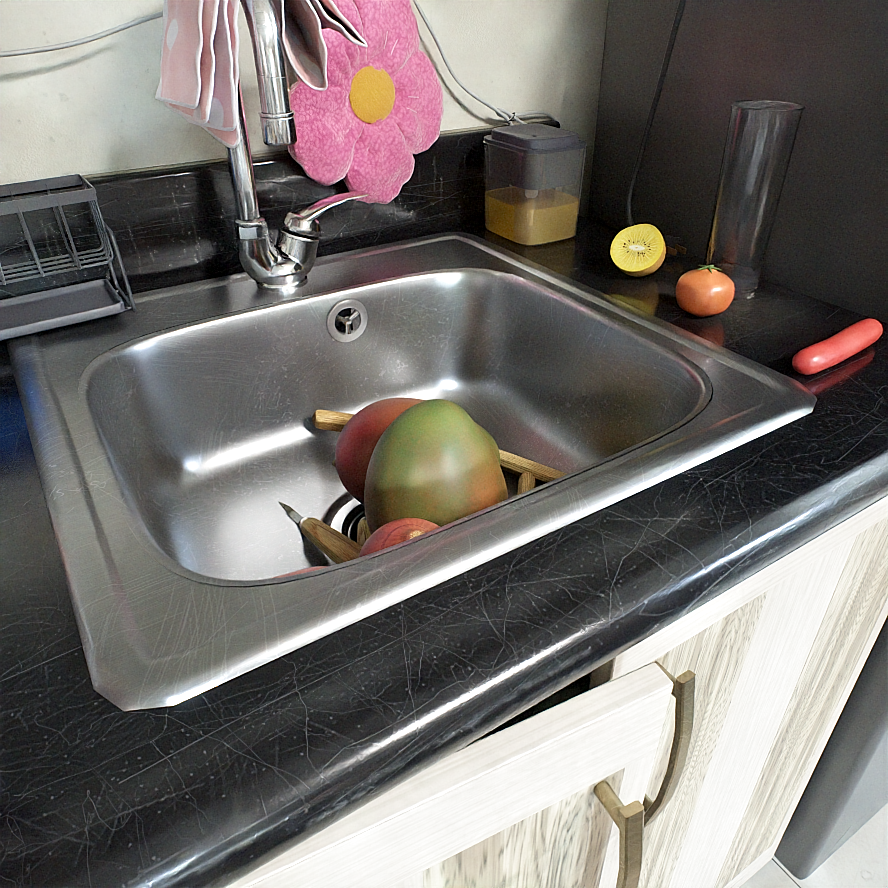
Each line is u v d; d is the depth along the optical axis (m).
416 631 0.331
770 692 0.609
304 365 0.694
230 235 0.727
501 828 0.355
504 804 0.344
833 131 0.627
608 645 0.341
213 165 0.691
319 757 0.279
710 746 0.588
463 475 0.501
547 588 0.353
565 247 0.798
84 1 0.592
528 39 0.829
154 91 0.650
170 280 0.715
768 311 0.641
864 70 0.591
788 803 0.855
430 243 0.803
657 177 0.806
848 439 0.464
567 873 0.423
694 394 0.529
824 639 0.622
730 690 0.550
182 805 0.262
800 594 0.535
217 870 0.256
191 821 0.257
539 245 0.805
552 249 0.793
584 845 0.413
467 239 0.808
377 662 0.316
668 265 0.745
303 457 0.702
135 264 0.690
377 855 0.314
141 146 0.665
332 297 0.683
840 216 0.644
